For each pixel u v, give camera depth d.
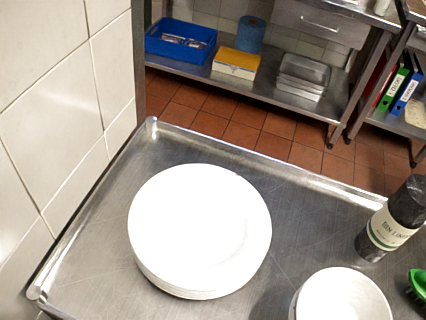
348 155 2.008
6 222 0.415
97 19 0.473
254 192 0.589
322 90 1.875
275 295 0.531
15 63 0.346
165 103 2.090
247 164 0.711
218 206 0.571
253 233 0.537
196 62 2.010
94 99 0.550
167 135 0.735
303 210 0.652
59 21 0.393
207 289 0.463
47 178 0.485
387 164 2.009
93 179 0.643
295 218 0.637
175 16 2.437
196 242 0.521
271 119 2.126
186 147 0.719
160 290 0.511
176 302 0.502
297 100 1.933
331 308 0.478
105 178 0.611
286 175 0.706
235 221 0.556
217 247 0.520
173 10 2.405
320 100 1.969
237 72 1.981
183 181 0.588
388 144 2.139
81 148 0.560
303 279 0.555
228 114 2.099
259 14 2.225
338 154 2.001
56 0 0.373
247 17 2.141
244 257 0.507
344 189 0.691
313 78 1.992
